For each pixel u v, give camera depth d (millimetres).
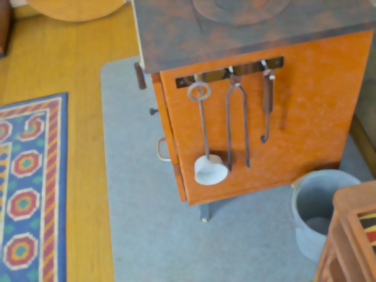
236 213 1511
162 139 1439
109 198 1618
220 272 1377
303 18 942
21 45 2371
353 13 935
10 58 2303
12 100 2069
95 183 1679
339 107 1144
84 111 1950
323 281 1086
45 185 1695
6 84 2158
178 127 1091
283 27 928
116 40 2275
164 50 925
